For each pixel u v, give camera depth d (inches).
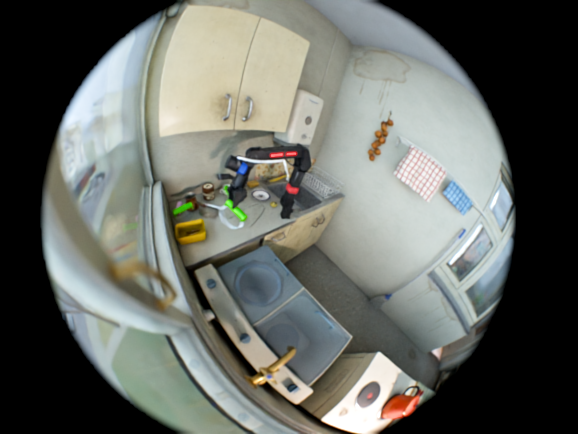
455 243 20.53
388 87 24.57
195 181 32.18
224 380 5.71
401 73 17.44
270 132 36.95
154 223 17.00
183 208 25.21
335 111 44.19
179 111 13.03
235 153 34.81
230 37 7.96
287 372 11.77
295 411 7.34
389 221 42.78
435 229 28.43
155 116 16.01
